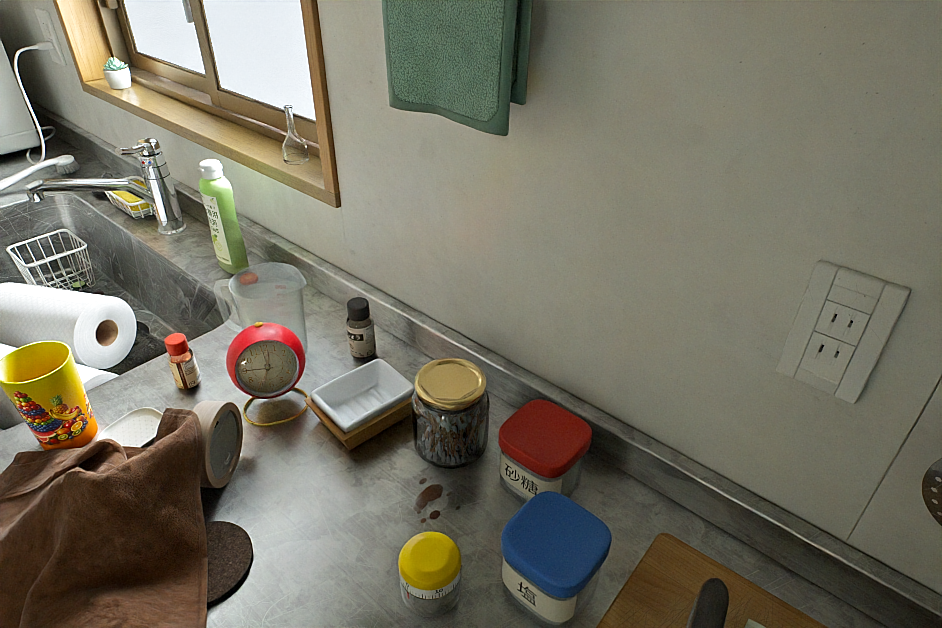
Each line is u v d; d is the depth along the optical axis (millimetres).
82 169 1542
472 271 833
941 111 430
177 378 870
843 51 453
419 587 587
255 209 1173
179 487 656
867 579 603
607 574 657
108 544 601
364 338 921
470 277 841
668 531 700
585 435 704
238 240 1110
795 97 487
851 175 484
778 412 616
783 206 528
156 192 1212
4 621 592
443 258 862
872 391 545
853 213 494
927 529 565
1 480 747
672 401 699
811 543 629
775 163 518
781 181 520
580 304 729
